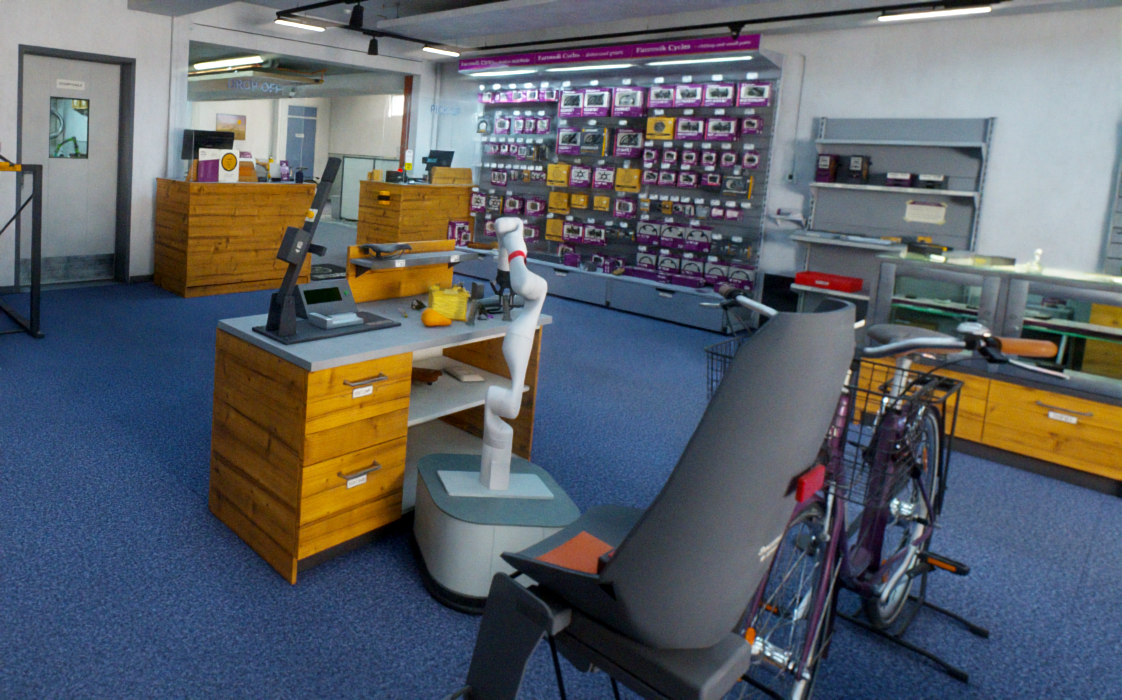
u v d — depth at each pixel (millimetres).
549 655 1928
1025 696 1867
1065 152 4560
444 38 7163
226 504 2488
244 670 1815
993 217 4834
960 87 4960
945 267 3508
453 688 1791
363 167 12728
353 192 12957
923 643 2058
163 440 3172
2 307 5290
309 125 17110
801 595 2260
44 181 6179
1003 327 3347
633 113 6577
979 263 3521
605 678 1853
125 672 1787
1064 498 3059
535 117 7662
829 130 5554
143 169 6499
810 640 1444
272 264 6562
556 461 3166
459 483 2270
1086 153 4487
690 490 877
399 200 7540
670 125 6313
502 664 1111
